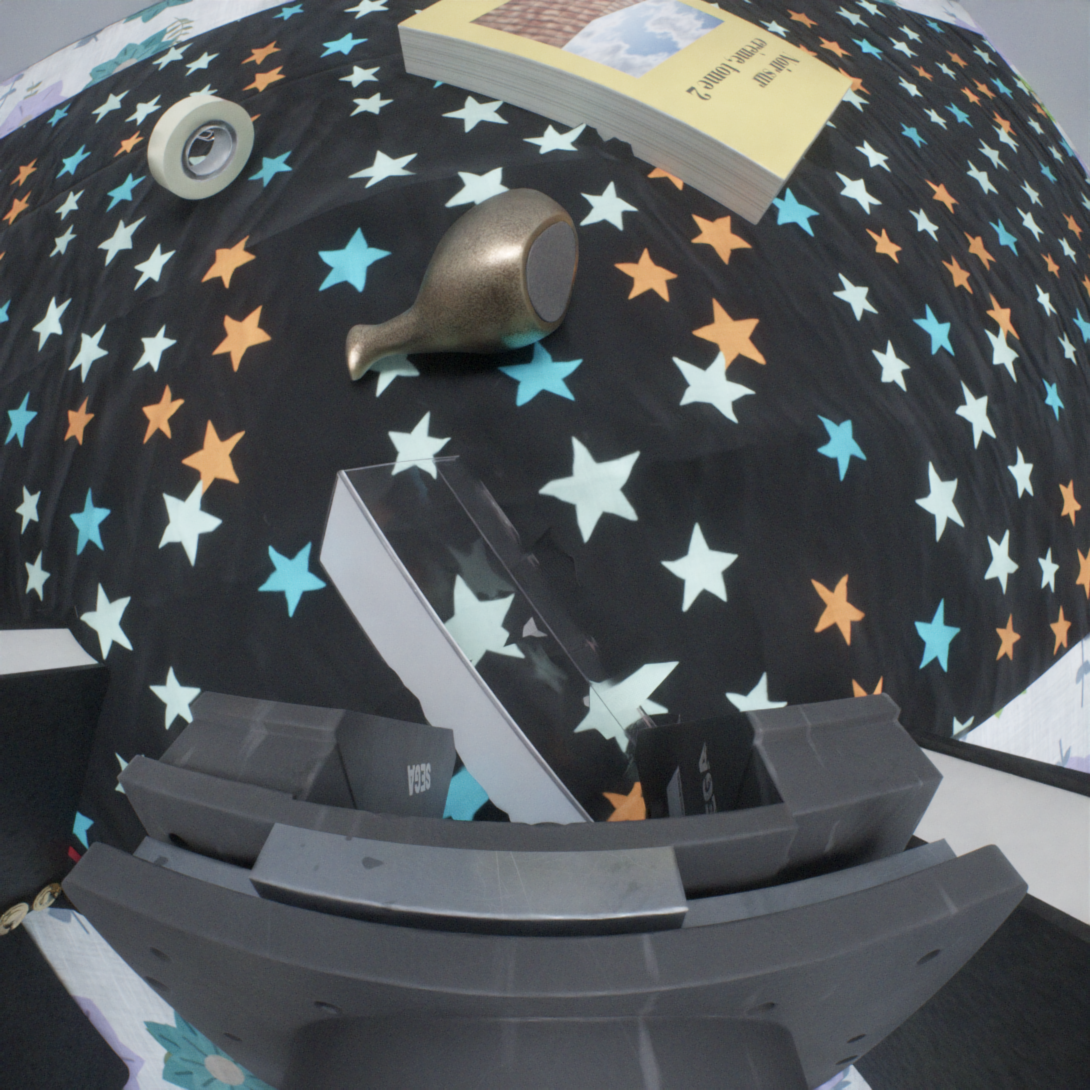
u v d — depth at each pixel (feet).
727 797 0.228
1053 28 0.735
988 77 0.871
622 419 0.589
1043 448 0.680
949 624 0.626
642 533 0.606
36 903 0.421
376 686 0.556
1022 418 0.681
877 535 0.633
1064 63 0.766
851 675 0.581
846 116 0.750
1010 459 0.668
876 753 0.186
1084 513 0.673
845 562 0.626
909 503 0.641
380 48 0.706
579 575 0.587
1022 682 0.624
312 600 0.586
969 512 0.649
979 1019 0.170
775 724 0.207
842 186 0.712
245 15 0.728
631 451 0.578
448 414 0.607
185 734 0.194
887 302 0.683
